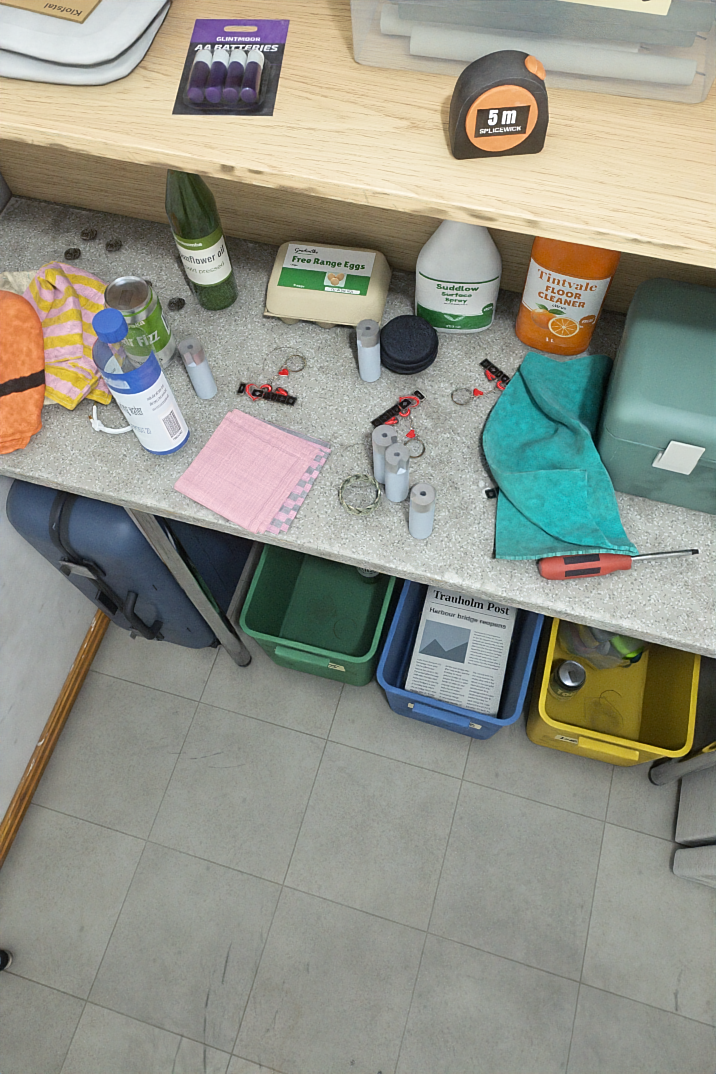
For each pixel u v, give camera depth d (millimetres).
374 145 617
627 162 598
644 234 567
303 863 1601
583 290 895
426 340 975
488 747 1683
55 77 652
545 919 1541
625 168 596
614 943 1518
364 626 1802
